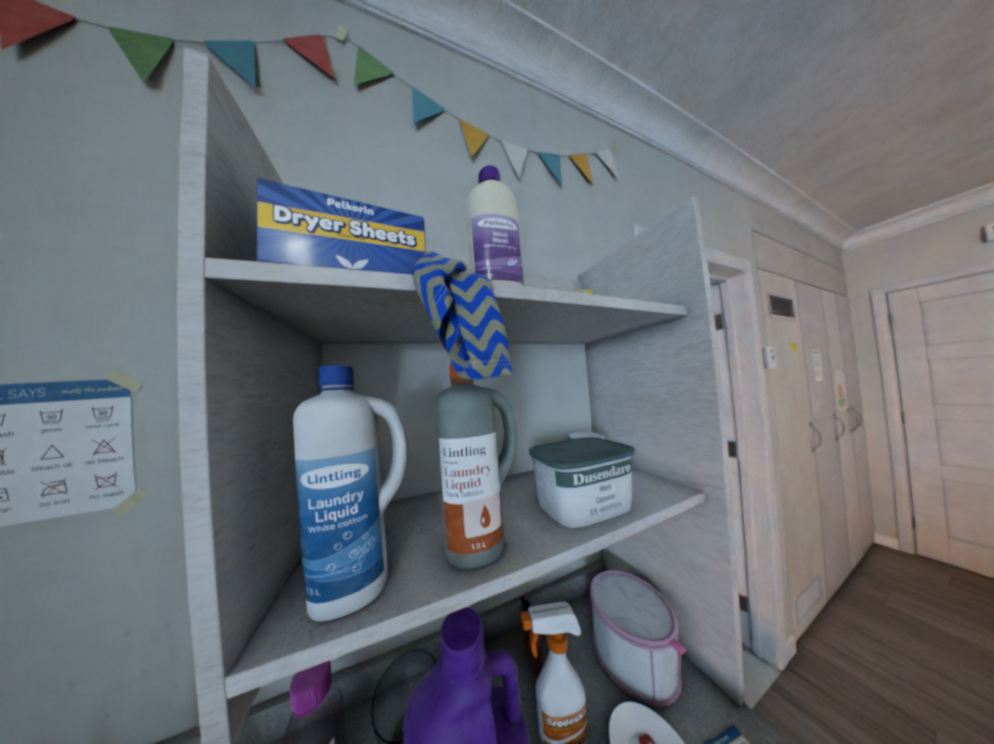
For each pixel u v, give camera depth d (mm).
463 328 212
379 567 231
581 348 641
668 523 445
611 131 753
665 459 447
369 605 219
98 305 318
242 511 197
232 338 199
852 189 1160
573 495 318
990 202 1168
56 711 278
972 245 1225
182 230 168
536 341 553
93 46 326
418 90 511
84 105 321
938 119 818
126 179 335
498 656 288
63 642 285
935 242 1323
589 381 633
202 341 169
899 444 1472
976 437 1251
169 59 359
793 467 1107
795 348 1197
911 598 1168
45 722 273
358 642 193
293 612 214
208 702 157
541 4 530
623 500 342
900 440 1468
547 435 584
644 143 816
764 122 821
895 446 1485
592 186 700
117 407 319
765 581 986
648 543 487
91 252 318
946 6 541
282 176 412
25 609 275
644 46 612
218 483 174
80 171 317
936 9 546
